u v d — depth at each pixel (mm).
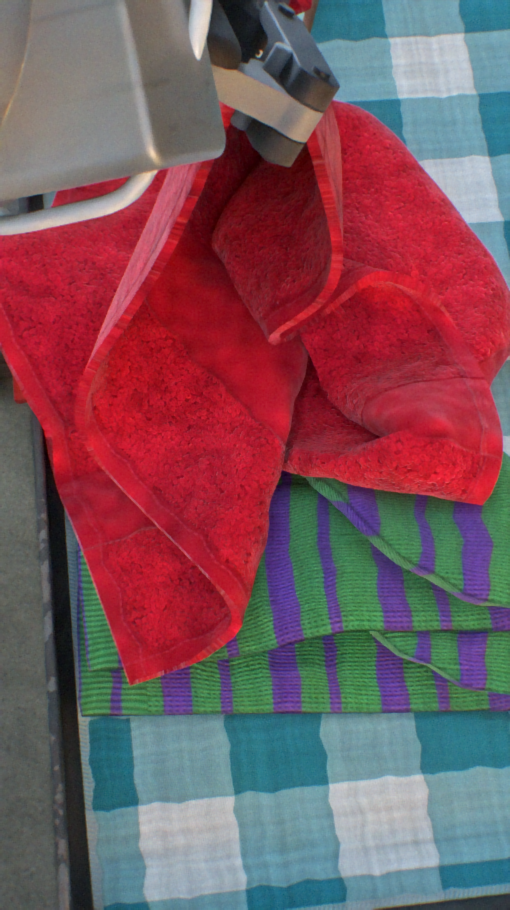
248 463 697
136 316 723
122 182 795
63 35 352
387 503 692
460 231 758
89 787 676
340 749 686
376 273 716
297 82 482
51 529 724
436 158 812
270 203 726
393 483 682
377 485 686
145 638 681
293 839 669
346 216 760
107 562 694
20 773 1336
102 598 688
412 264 751
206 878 662
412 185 769
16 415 1471
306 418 724
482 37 844
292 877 663
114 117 351
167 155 355
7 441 1460
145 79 350
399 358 722
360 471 682
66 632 705
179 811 673
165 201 663
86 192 791
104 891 658
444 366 713
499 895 664
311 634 678
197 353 721
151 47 355
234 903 658
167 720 689
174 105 360
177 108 362
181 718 689
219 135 378
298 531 700
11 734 1349
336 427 721
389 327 731
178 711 685
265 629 682
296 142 488
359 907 659
